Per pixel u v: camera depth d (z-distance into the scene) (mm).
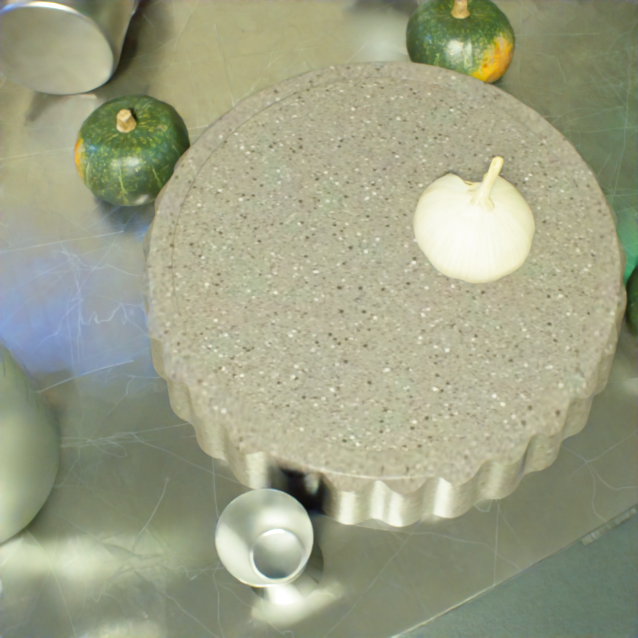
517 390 393
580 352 399
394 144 458
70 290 483
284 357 406
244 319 416
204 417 399
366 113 468
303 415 393
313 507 419
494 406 390
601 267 419
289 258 429
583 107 526
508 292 416
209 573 409
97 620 400
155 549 416
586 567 1203
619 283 414
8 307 480
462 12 497
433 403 393
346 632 394
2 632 397
